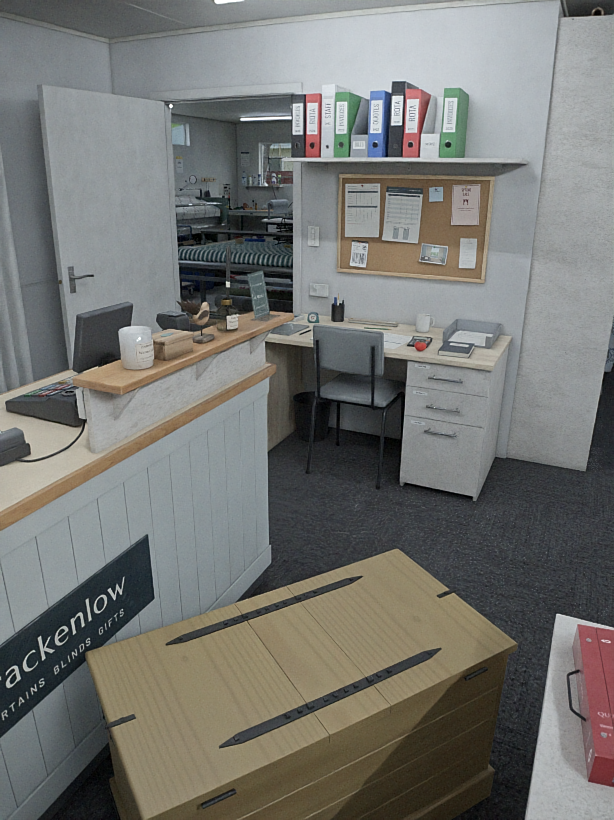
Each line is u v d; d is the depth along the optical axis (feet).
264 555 7.983
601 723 3.001
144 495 5.514
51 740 4.855
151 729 3.981
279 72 11.496
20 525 4.227
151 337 4.922
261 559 7.919
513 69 9.857
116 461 4.976
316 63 11.157
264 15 10.957
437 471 10.471
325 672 4.483
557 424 11.449
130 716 4.065
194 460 6.174
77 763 5.153
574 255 10.424
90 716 5.269
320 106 10.488
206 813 3.650
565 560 8.778
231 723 4.041
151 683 4.358
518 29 9.640
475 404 9.819
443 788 4.973
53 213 10.851
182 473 6.015
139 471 5.354
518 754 5.746
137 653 4.637
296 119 10.681
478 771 5.179
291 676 4.443
